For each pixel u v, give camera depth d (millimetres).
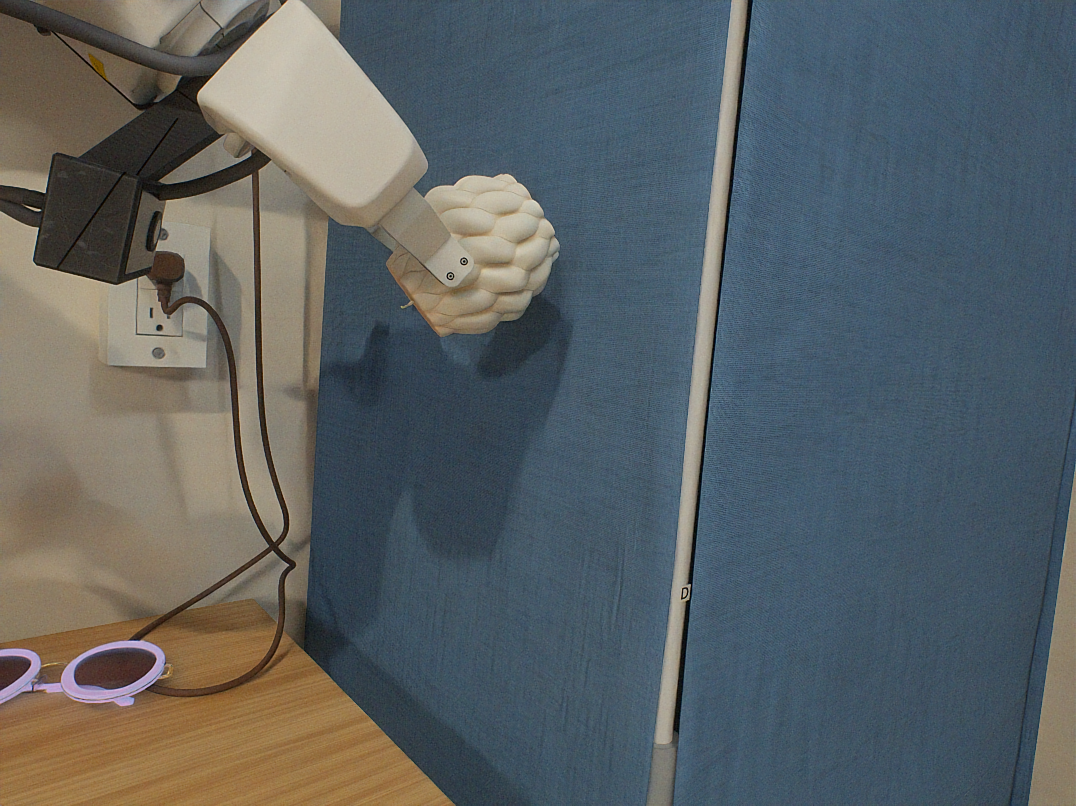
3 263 546
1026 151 615
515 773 470
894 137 453
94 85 568
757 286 382
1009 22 543
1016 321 654
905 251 485
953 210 526
